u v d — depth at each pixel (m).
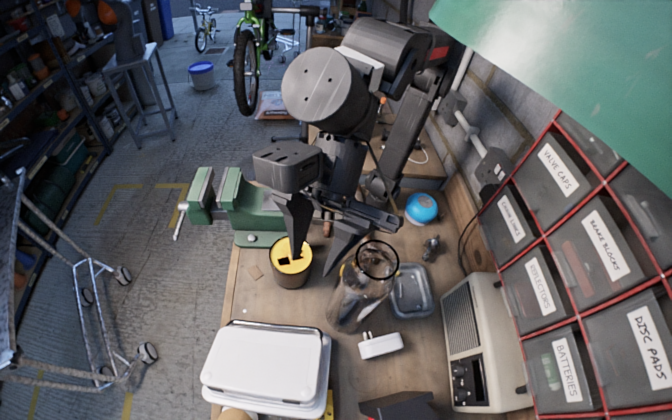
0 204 0.600
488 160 0.520
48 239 1.403
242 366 0.367
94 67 2.014
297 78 0.189
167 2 3.565
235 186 0.526
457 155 0.704
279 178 0.195
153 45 1.708
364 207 0.264
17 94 1.039
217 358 0.378
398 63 0.208
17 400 0.887
